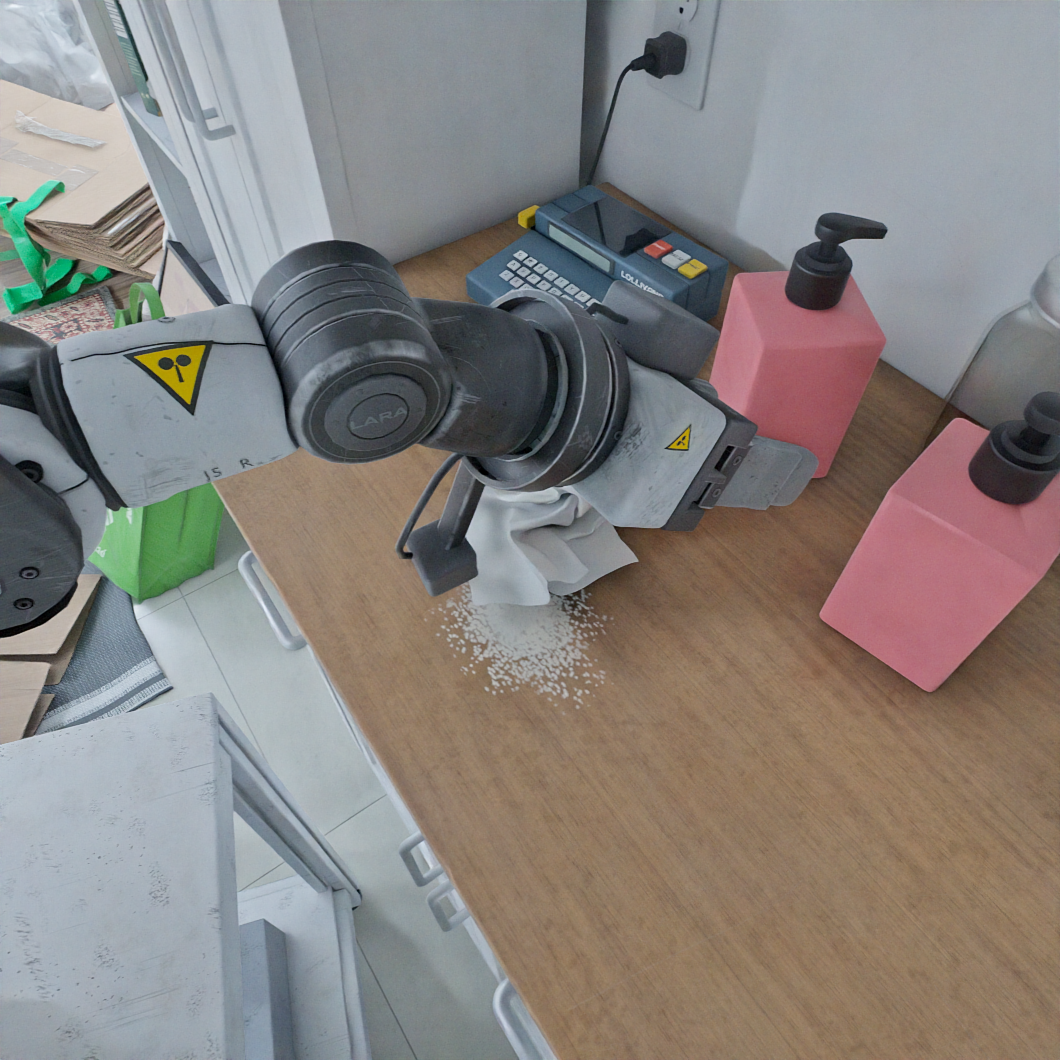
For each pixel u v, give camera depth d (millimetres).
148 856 585
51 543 170
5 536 164
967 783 415
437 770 424
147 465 189
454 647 472
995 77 470
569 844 399
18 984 534
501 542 515
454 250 740
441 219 736
